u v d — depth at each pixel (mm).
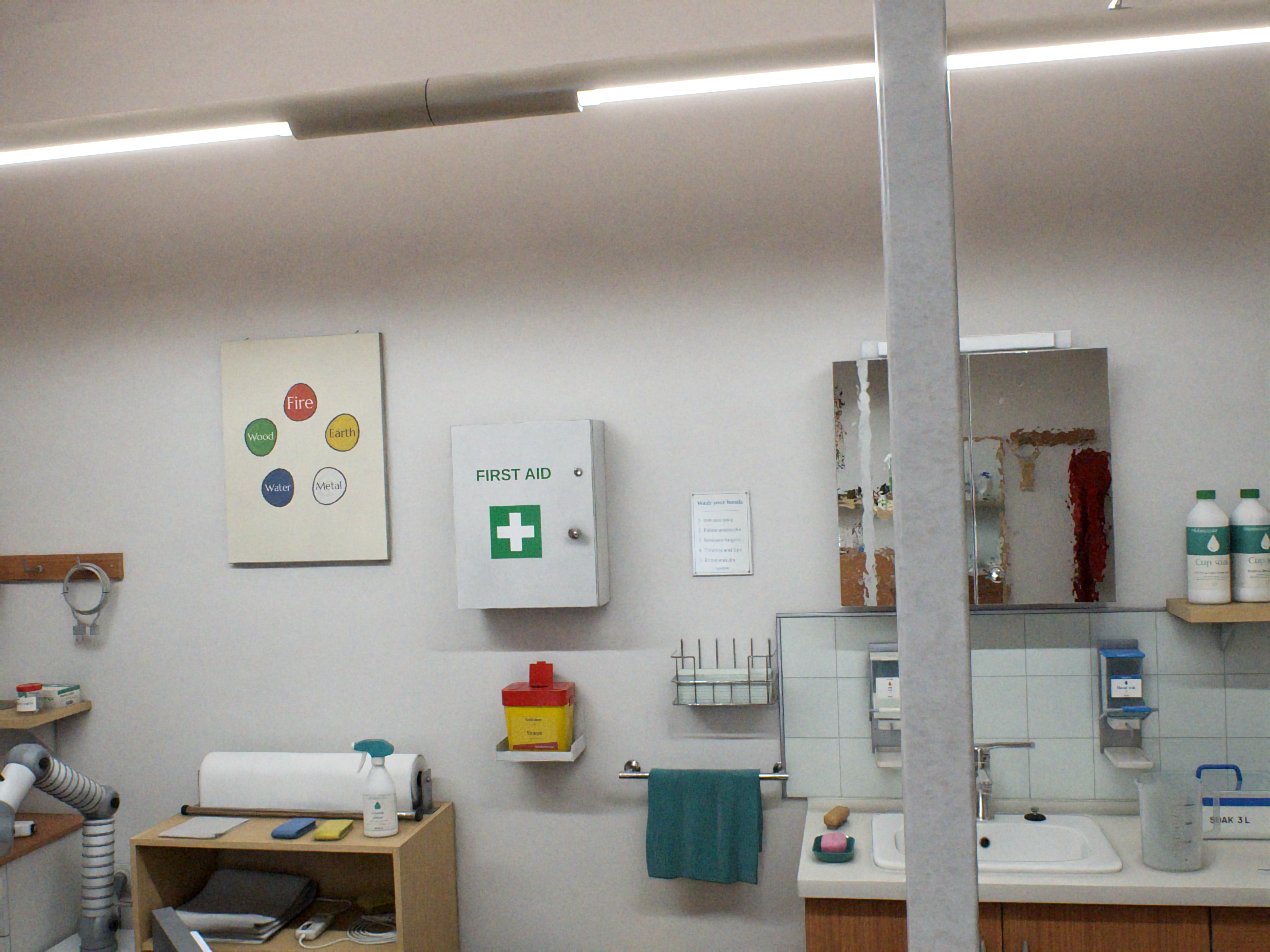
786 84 1762
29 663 3310
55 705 3170
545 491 2869
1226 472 2721
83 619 3276
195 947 2200
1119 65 2755
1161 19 1600
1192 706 2732
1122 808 2758
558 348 3014
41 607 3301
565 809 3023
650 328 2970
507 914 3055
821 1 2882
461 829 3076
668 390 2963
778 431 2913
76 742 3284
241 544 3153
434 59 3068
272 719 3172
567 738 2930
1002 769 2813
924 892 672
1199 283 2728
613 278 2986
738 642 2937
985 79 2813
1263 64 2696
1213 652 2722
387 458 3103
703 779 2867
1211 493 2618
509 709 2915
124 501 3248
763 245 2915
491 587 2896
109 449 3255
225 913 2916
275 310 3158
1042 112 2789
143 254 3230
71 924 3133
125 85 3236
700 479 2950
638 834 2988
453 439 2911
